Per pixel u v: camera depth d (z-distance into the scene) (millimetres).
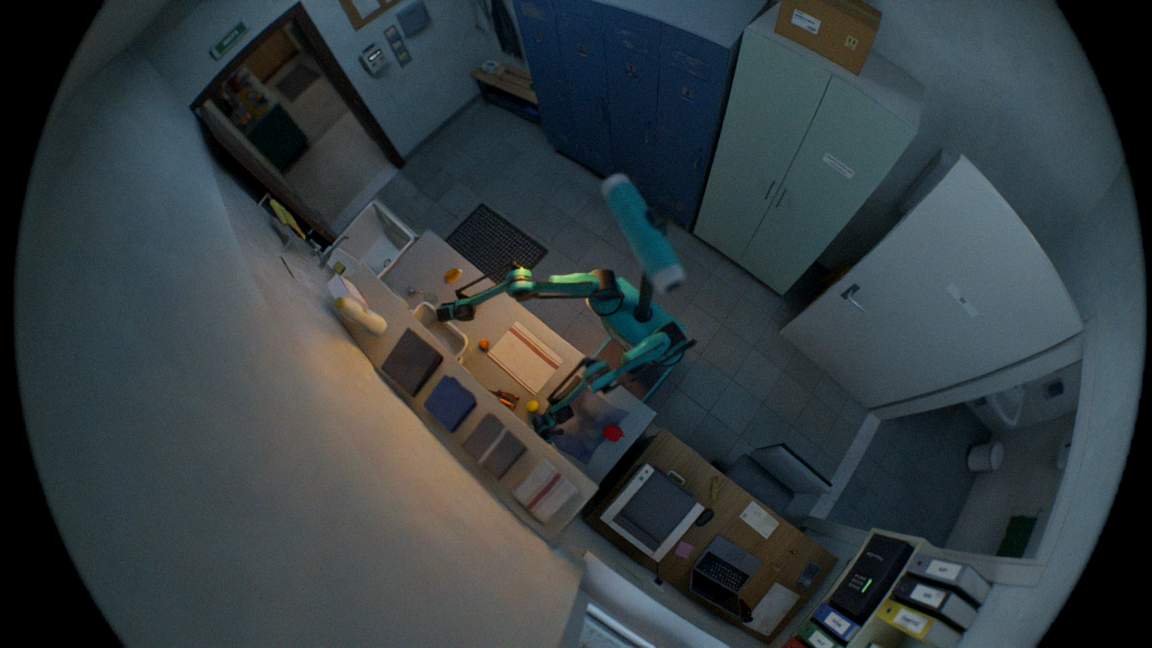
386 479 804
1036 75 517
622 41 1870
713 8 1504
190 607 149
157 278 482
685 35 1577
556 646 620
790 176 1868
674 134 2275
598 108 2560
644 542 1620
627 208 1059
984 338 1171
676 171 2574
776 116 1622
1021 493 1352
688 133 2181
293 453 575
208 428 402
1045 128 645
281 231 1879
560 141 3294
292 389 763
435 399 1386
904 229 1280
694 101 1929
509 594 723
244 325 759
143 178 578
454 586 613
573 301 3077
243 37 1568
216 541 263
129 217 445
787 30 1259
